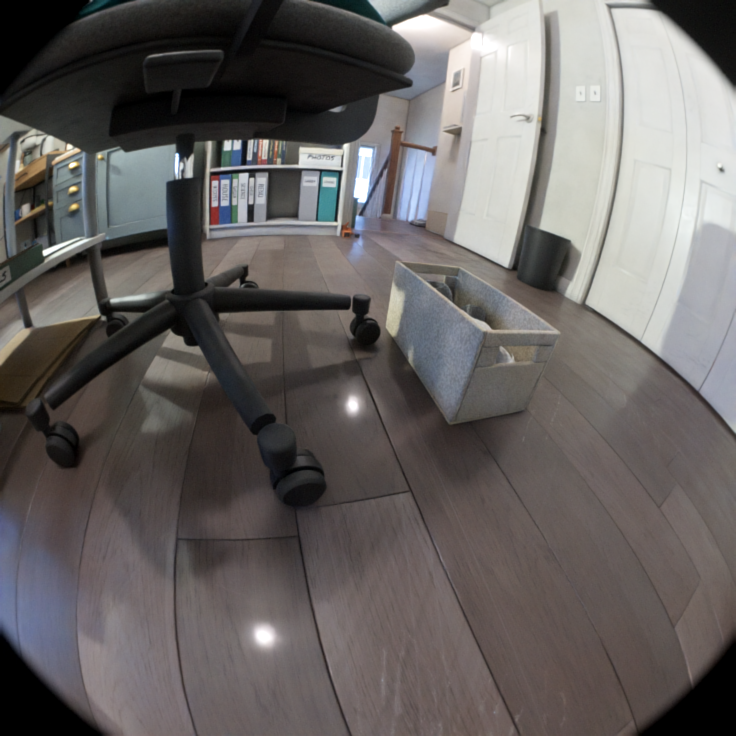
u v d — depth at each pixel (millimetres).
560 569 210
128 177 909
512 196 1314
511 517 272
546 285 1211
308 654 143
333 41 126
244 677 111
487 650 147
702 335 560
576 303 1174
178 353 455
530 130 1030
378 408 408
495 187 1438
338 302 479
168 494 240
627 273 899
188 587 166
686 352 644
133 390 356
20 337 370
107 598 117
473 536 253
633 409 472
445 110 2296
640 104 455
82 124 113
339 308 488
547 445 372
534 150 1071
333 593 195
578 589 184
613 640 114
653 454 352
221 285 459
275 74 167
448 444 363
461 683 121
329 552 229
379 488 298
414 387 459
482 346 328
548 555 227
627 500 276
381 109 3970
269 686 109
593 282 1098
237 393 251
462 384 357
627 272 900
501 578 210
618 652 97
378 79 185
